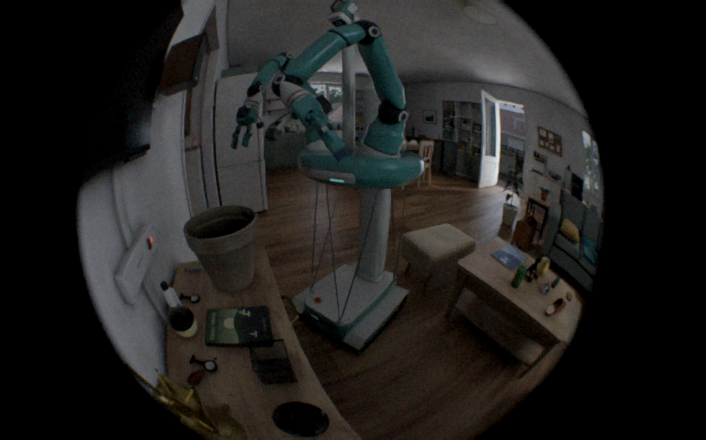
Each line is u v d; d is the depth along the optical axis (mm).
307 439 169
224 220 680
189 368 268
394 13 1616
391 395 694
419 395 656
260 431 164
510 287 758
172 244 691
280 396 284
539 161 2892
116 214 245
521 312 591
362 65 4609
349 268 1385
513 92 2942
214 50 1535
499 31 917
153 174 536
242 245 526
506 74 2363
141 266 313
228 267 528
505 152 5446
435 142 4710
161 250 554
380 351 993
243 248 543
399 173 736
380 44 457
